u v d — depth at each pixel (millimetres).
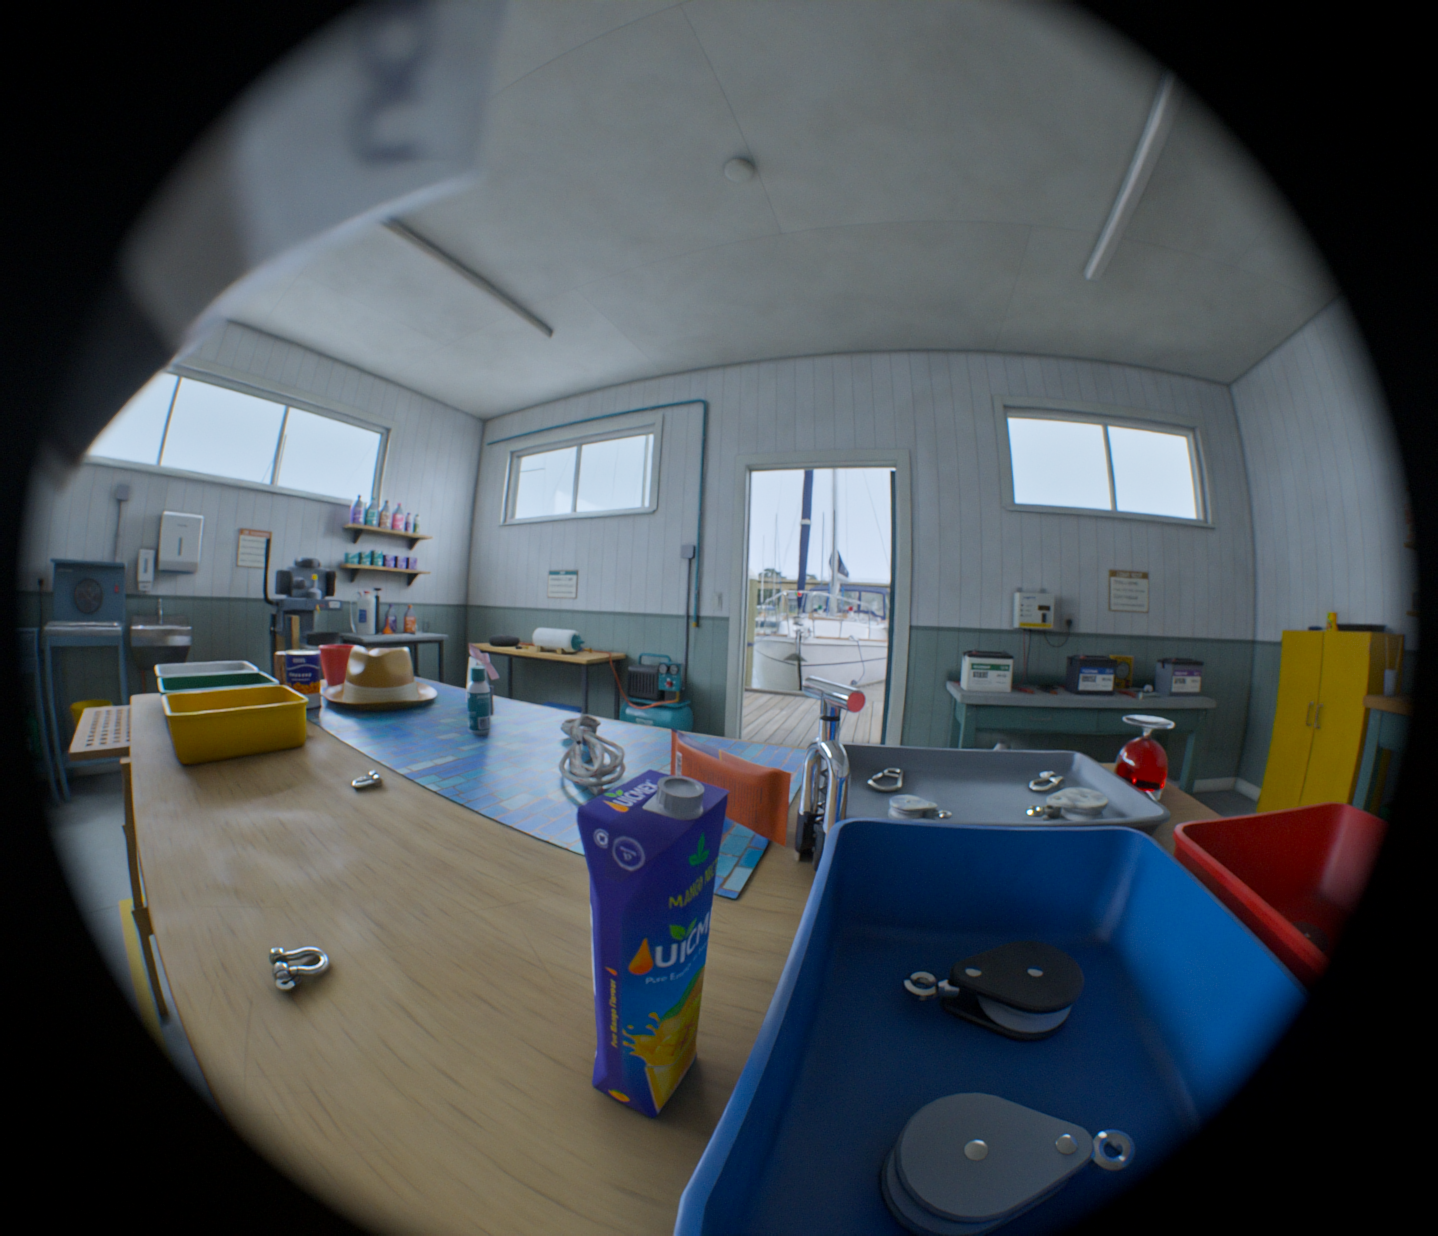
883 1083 136
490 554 3909
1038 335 2101
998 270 1667
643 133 1136
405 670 814
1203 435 1839
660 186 1434
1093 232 1177
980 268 1694
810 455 2873
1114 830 211
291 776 385
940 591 2593
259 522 2074
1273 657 1506
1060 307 1781
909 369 2636
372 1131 75
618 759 570
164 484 1367
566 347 2805
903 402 2658
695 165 1316
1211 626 1874
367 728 618
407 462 3237
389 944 199
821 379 2852
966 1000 173
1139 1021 118
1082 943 200
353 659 761
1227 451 1766
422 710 786
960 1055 143
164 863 154
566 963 226
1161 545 2031
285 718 452
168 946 97
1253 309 1004
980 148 990
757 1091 86
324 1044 107
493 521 3905
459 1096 112
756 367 3017
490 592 3900
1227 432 1752
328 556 2636
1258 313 1002
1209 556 1877
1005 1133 78
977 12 434
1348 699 710
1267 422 1390
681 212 1601
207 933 127
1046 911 221
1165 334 1597
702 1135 116
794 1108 127
